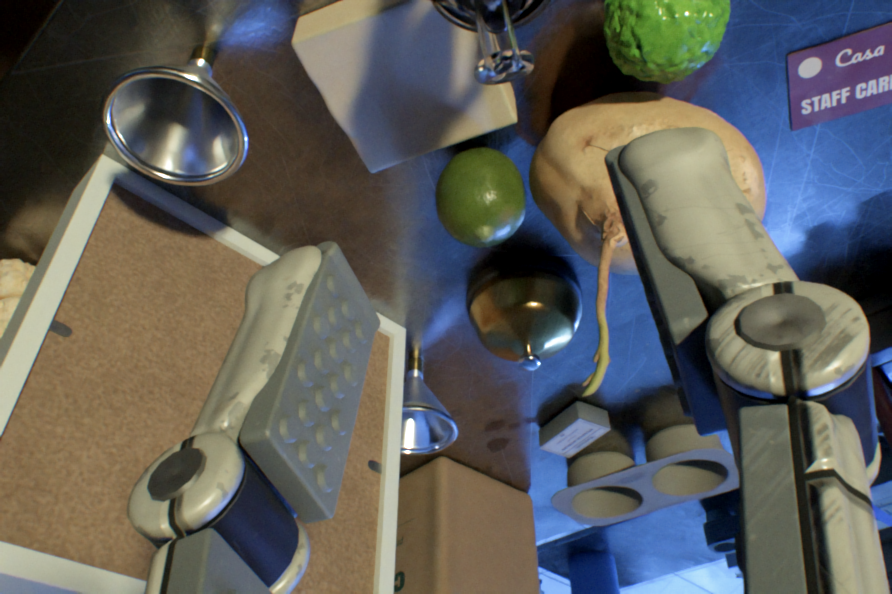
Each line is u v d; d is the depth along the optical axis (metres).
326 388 0.088
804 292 0.061
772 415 0.054
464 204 0.421
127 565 0.361
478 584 0.753
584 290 0.560
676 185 0.080
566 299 0.524
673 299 0.068
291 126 0.449
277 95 0.433
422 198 0.492
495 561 0.786
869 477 0.063
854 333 0.056
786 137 0.454
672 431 0.763
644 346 0.668
